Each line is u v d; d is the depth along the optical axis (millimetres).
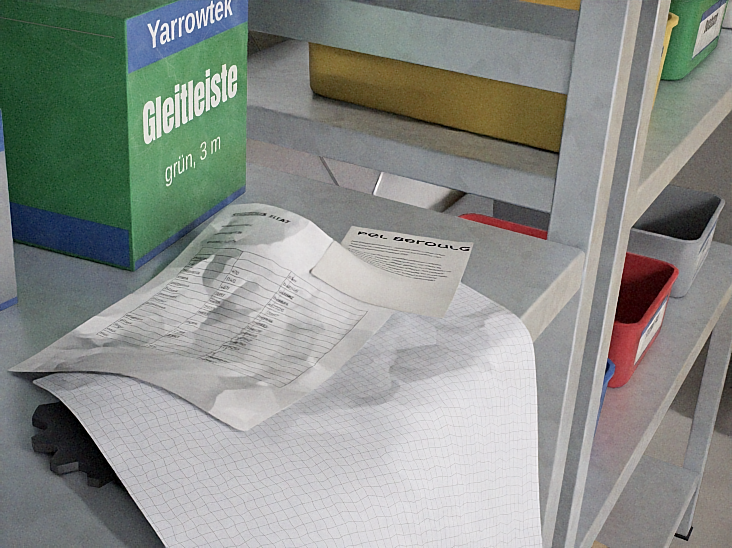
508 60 766
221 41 750
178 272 701
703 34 1188
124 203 691
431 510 555
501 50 766
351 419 569
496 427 633
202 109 746
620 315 1484
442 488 570
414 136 969
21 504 503
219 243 711
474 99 967
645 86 807
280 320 662
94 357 603
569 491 966
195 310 668
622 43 720
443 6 863
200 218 777
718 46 1306
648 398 1313
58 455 526
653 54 800
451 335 658
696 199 1668
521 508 653
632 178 844
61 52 665
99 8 656
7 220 639
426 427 578
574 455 950
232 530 483
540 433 858
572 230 783
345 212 814
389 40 803
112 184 689
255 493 505
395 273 727
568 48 743
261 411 560
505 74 771
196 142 748
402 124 995
